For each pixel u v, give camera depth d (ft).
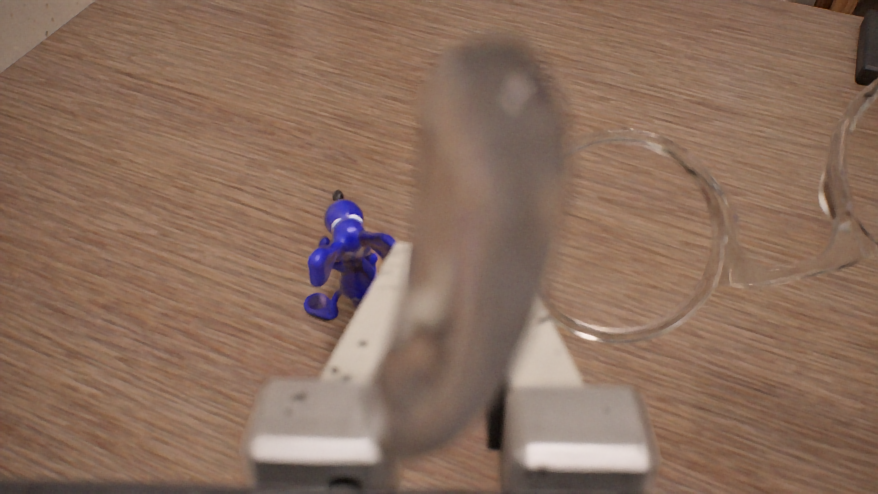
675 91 1.313
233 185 1.156
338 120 1.256
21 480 0.232
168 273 1.045
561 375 0.308
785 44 1.407
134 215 1.114
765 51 1.392
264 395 0.276
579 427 0.263
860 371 0.952
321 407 0.269
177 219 1.110
